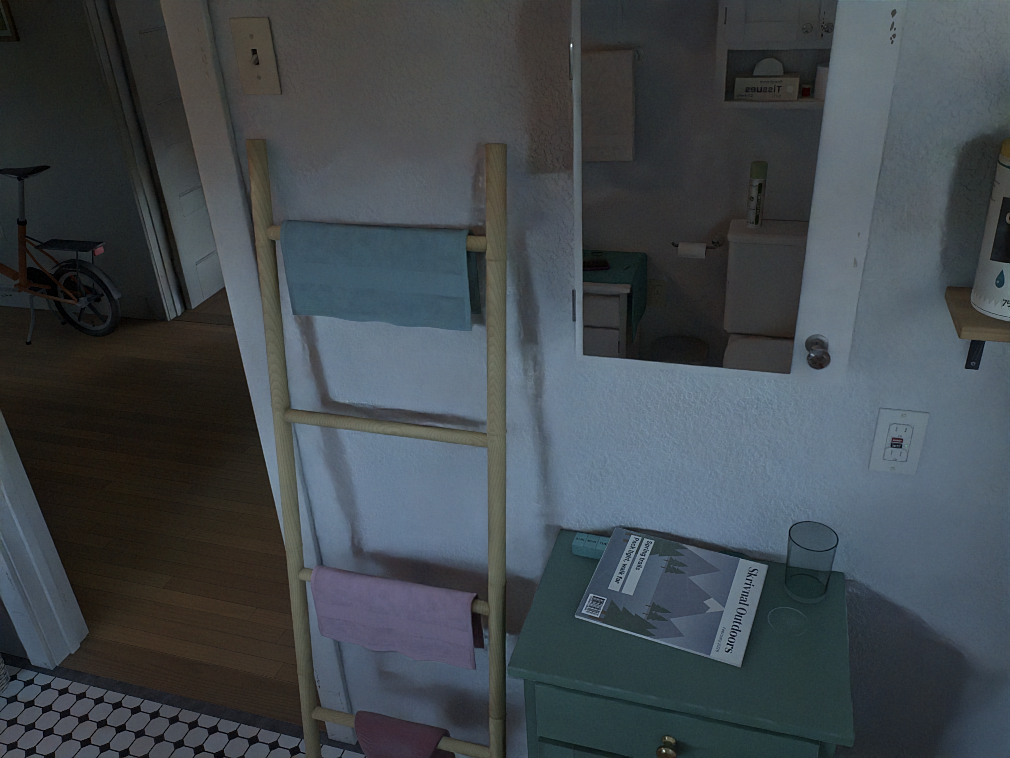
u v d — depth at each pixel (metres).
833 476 1.354
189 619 2.514
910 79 1.055
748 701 1.209
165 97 4.249
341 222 1.404
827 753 1.220
